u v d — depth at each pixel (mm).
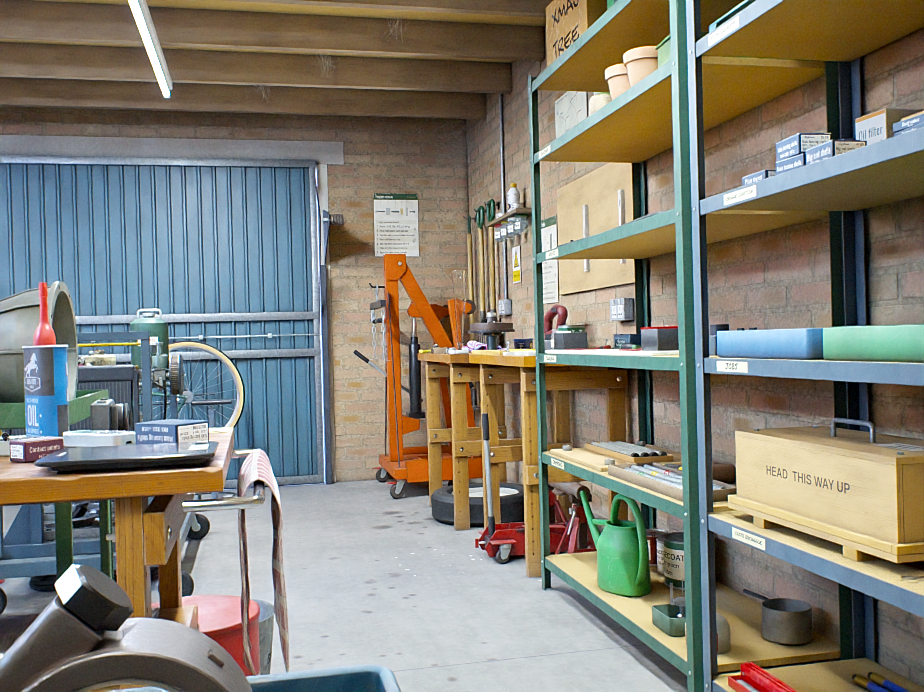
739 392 2792
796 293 2482
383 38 4354
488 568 3657
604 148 3145
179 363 3665
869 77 2166
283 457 5948
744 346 1955
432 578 3526
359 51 4340
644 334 2518
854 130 2203
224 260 5868
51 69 4590
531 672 2506
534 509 3501
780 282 2560
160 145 5796
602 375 3532
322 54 4874
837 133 2261
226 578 3613
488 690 2385
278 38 4246
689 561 2181
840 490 1696
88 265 5688
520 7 3878
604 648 2682
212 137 5866
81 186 5680
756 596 2476
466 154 6234
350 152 6060
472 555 3885
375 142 6097
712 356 2204
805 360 1704
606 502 3894
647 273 3422
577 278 4111
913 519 1558
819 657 2254
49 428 1518
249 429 5895
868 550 1604
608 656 2614
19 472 1185
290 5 4158
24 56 4562
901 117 1809
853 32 1989
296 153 5982
